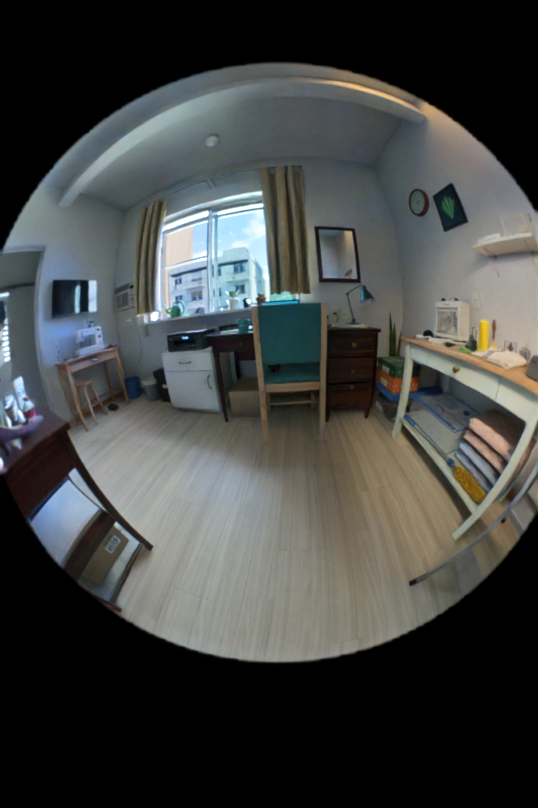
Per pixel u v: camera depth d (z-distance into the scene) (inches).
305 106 16.79
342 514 25.00
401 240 55.92
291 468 38.97
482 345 18.29
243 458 42.94
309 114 21.47
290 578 13.76
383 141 27.87
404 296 64.44
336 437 49.02
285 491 32.30
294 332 41.62
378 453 39.49
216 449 46.22
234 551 18.59
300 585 12.34
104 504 11.15
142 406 70.60
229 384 76.29
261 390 46.03
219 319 74.77
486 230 14.36
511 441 9.51
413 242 48.43
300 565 16.04
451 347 24.18
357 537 19.44
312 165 52.77
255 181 54.14
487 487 10.45
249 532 22.71
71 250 35.14
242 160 52.19
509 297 14.78
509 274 12.70
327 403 55.30
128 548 11.87
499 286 17.20
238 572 14.62
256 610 7.74
